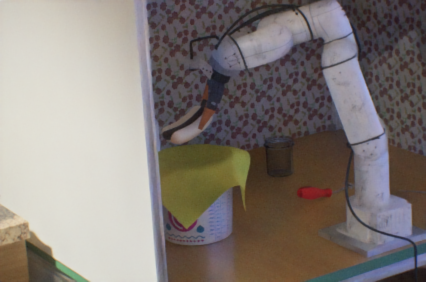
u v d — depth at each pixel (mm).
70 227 2892
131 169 2567
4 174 3175
